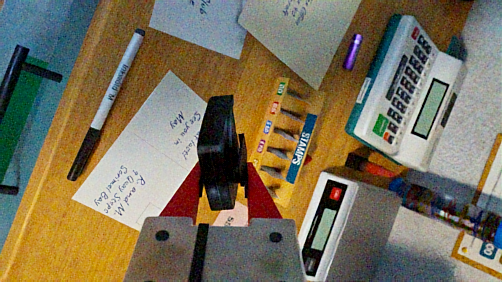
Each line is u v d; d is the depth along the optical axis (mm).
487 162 675
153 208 408
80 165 340
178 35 378
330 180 571
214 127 256
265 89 468
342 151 600
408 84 593
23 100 873
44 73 400
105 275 392
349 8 524
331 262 586
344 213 592
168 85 384
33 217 335
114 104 355
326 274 586
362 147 633
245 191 258
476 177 688
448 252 686
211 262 166
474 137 707
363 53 573
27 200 341
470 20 769
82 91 335
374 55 592
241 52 432
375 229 648
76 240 364
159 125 389
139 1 347
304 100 469
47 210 341
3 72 945
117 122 361
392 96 572
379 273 759
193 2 379
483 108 710
